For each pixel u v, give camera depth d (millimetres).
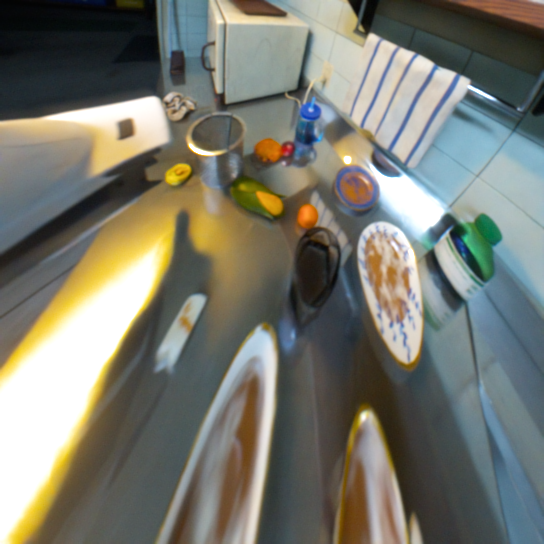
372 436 191
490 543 209
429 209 385
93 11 2438
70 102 1112
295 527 187
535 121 266
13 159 97
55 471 190
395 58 360
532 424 248
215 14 567
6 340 565
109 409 199
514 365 267
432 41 427
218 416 184
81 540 181
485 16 217
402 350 231
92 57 1542
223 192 351
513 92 297
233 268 253
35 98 1112
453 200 364
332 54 711
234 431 193
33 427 199
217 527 180
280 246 289
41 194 107
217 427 188
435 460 214
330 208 387
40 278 620
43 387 207
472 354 258
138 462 190
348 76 646
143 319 222
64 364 211
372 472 192
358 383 219
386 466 184
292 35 711
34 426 199
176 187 327
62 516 184
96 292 234
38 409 202
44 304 591
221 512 182
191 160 392
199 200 320
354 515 189
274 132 583
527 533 239
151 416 198
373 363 228
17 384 209
